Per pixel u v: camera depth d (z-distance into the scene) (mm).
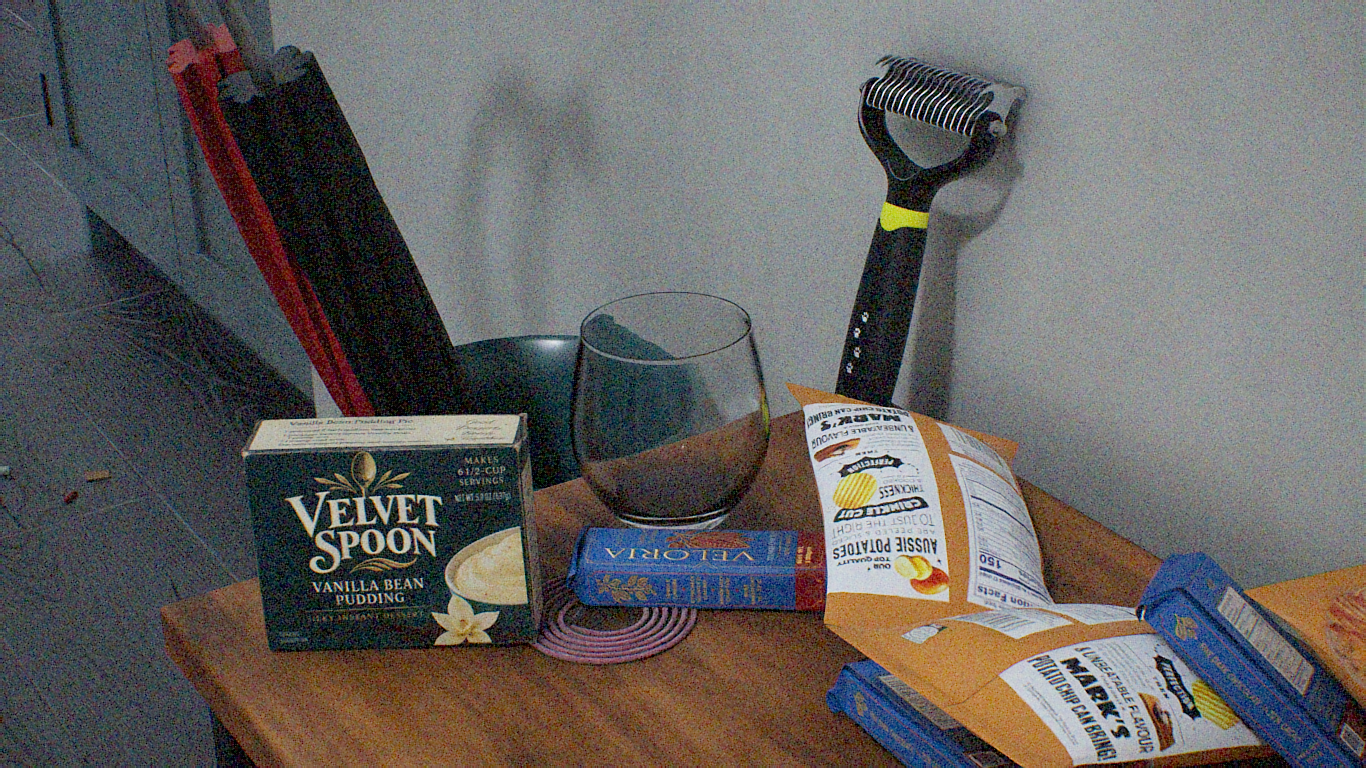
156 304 2484
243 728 902
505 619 923
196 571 1944
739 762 850
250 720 892
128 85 2307
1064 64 991
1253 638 792
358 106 1693
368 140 1693
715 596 945
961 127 1017
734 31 1216
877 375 1052
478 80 1504
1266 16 881
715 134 1260
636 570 944
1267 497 949
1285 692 786
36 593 1919
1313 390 911
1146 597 795
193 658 941
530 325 1530
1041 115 1013
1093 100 981
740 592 943
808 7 1150
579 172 1412
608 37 1337
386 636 928
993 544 911
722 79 1239
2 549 1992
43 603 1904
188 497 2068
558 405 1315
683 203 1310
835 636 929
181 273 2289
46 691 1779
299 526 908
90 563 1963
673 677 905
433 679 910
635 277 1384
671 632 931
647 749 860
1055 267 1032
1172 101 939
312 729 880
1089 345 1025
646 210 1350
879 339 1050
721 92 1243
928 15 1066
